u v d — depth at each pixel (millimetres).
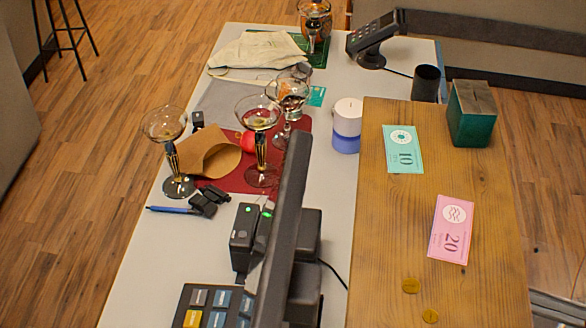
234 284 1002
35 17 2665
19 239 2140
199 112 1277
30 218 2226
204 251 1056
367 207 883
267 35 1605
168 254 1049
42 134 2626
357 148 1253
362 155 970
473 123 941
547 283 2002
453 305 748
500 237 835
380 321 732
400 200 894
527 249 2128
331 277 1015
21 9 2731
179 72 3000
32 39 2899
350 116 1181
